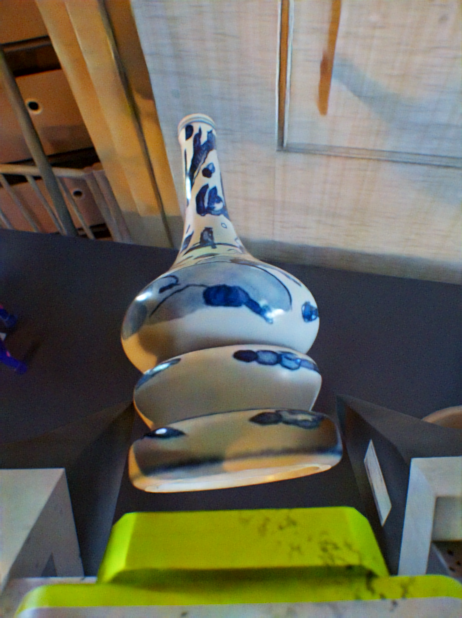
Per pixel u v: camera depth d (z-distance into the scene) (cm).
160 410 14.1
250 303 13.9
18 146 102.1
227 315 13.9
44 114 96.4
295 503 36.3
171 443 12.5
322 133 39.8
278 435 12.3
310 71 35.0
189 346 14.4
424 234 47.4
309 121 39.0
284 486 37.1
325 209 47.4
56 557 8.2
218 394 13.3
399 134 38.2
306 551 5.1
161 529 5.6
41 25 81.1
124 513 37.0
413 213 45.2
